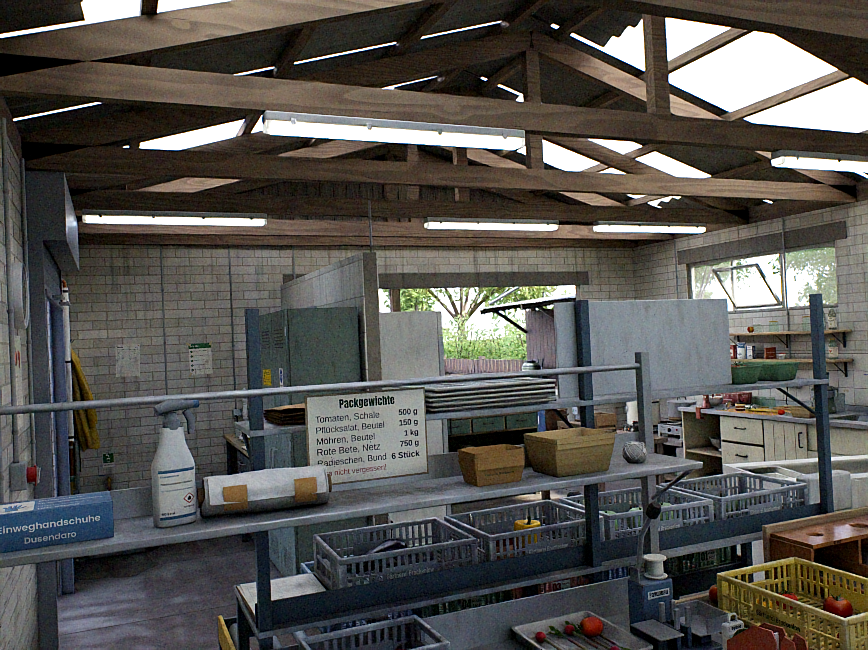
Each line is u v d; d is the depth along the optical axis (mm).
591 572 2172
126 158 4204
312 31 3864
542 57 5351
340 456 1813
